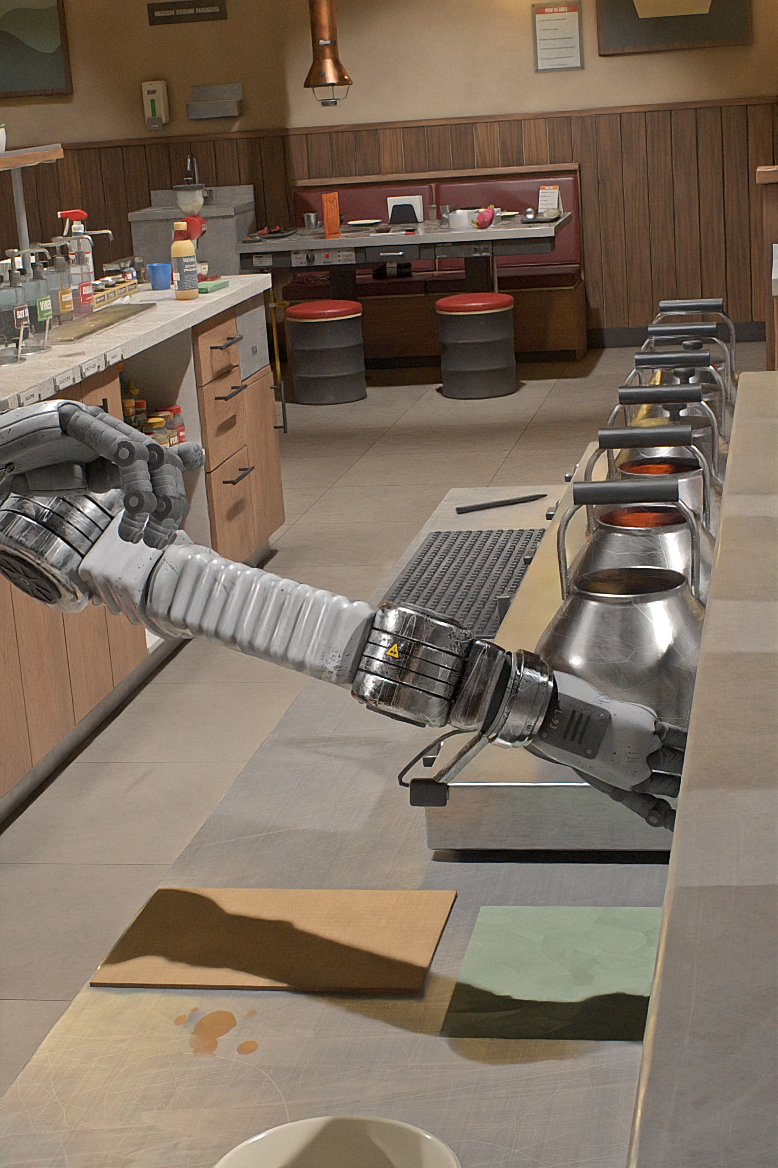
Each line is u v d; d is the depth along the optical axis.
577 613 1.636
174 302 5.743
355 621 1.332
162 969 1.450
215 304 5.742
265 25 10.424
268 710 4.977
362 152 10.488
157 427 5.652
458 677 1.313
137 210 10.792
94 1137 1.233
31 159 5.367
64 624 4.571
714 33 9.995
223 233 10.300
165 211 10.306
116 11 10.549
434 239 9.265
